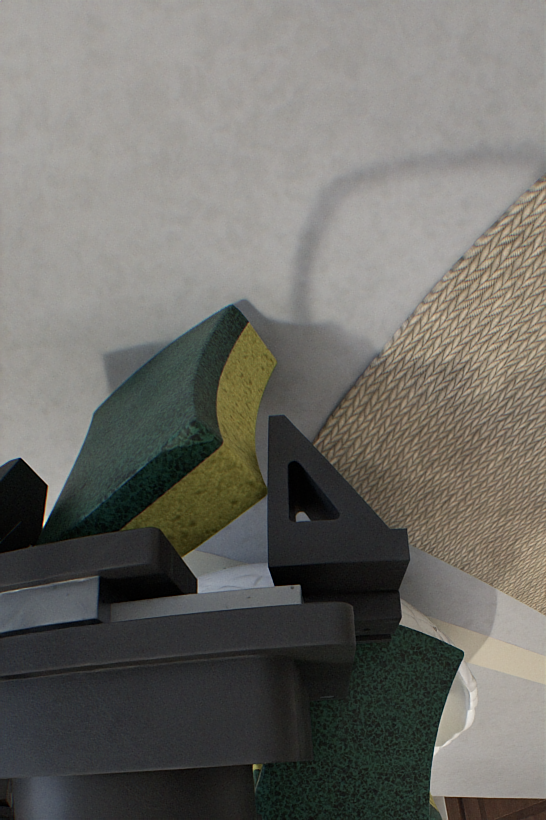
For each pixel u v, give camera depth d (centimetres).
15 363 11.4
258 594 8.1
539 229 10.0
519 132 7.3
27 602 7.1
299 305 12.4
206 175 7.8
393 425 17.2
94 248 8.9
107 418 12.2
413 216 10.0
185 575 8.8
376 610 11.9
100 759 7.1
